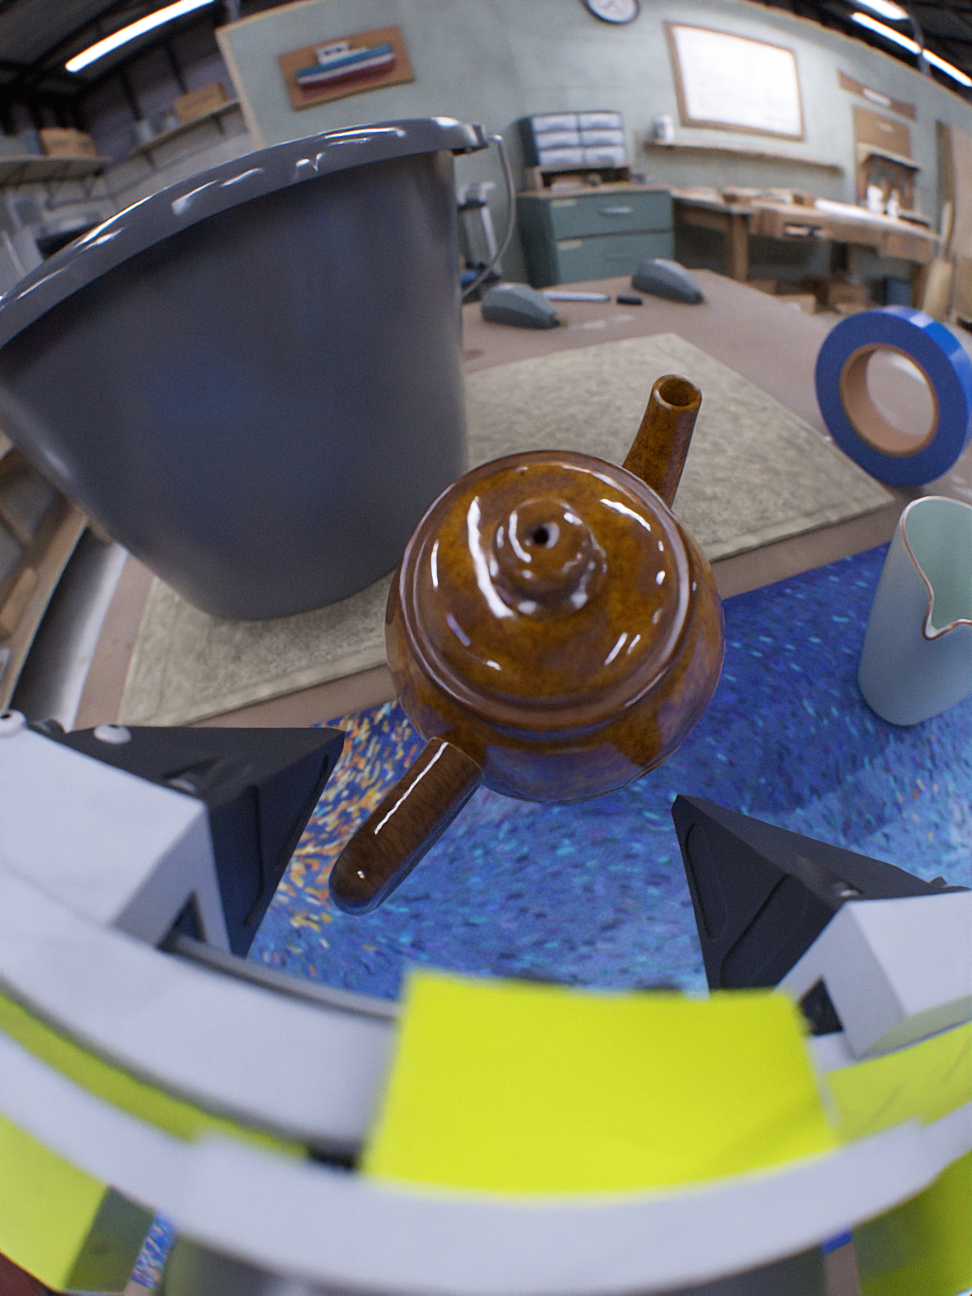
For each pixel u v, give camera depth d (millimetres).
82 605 1898
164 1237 85
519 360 515
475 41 1229
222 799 58
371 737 255
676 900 176
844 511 280
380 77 1320
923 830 156
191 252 121
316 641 303
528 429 405
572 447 376
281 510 227
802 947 53
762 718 214
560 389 442
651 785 208
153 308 130
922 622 138
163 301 130
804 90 1285
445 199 185
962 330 2200
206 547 233
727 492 312
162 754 67
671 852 189
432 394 245
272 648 308
